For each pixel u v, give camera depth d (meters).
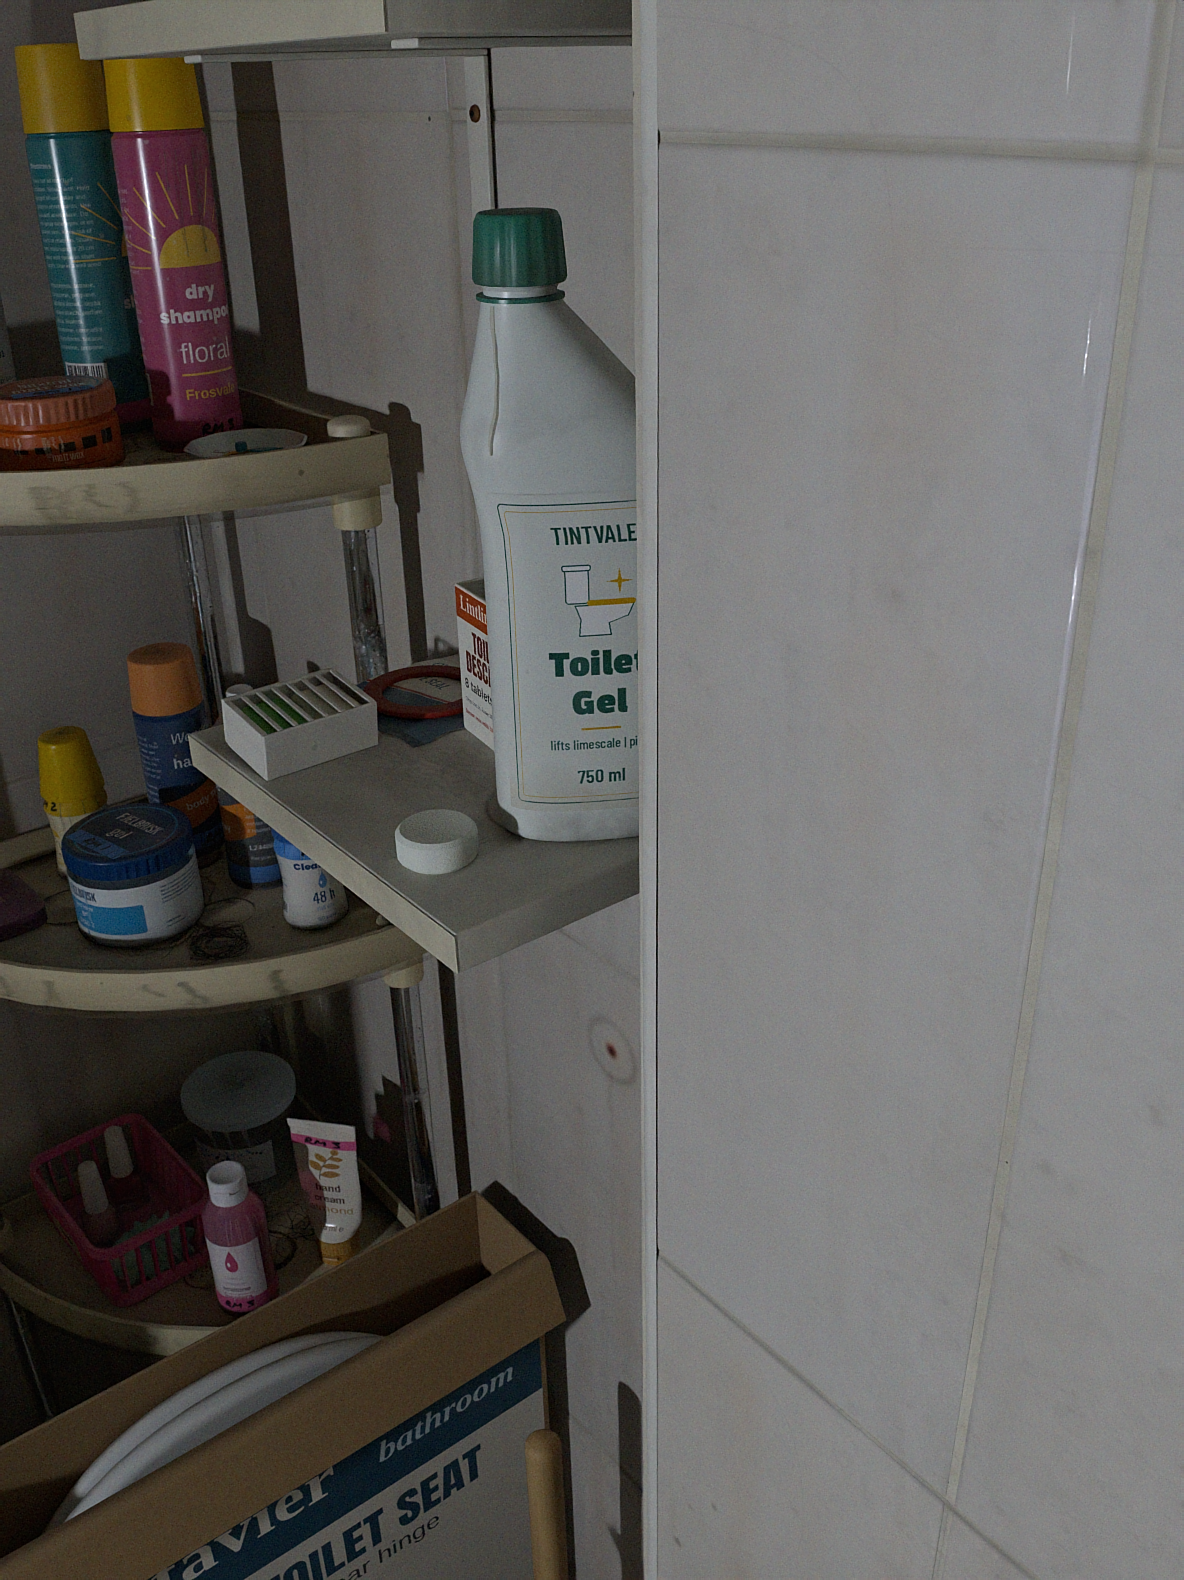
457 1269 0.980
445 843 0.565
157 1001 0.839
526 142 0.620
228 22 0.457
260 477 0.716
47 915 0.927
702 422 0.412
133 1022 1.127
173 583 1.018
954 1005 0.403
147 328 0.773
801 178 0.355
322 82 0.736
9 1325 1.105
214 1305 1.013
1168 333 0.291
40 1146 1.112
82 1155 1.141
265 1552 0.849
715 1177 0.532
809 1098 0.470
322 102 0.742
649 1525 0.673
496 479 0.520
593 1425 0.983
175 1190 1.083
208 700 1.019
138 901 0.871
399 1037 0.922
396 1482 0.906
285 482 0.723
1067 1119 0.381
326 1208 1.035
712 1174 0.533
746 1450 0.577
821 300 0.363
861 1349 0.490
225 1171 0.964
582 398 0.508
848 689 0.398
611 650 0.550
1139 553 0.313
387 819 0.613
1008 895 0.374
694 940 0.495
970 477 0.343
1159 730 0.322
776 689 0.422
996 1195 0.414
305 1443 0.803
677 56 0.375
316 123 0.753
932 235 0.330
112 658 1.009
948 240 0.327
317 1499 0.862
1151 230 0.287
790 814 0.434
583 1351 0.958
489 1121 0.964
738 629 0.427
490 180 0.642
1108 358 0.304
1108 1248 0.383
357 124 0.722
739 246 0.379
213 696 1.018
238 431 0.785
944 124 0.318
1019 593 0.342
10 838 1.008
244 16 0.448
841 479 0.376
